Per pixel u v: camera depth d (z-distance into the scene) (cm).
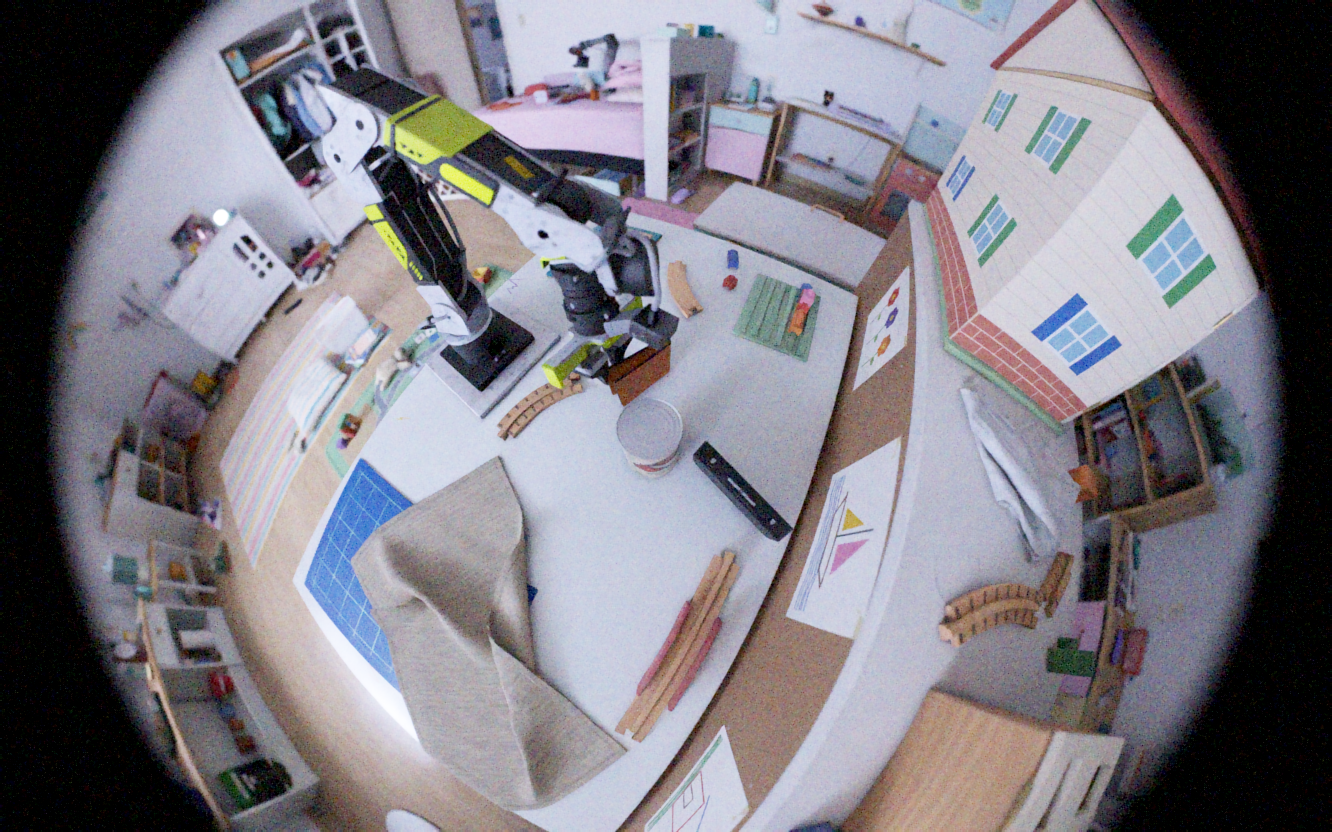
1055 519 17.6
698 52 107.8
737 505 39.7
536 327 54.1
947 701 12.0
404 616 31.3
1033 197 14.7
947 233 33.8
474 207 180.3
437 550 37.1
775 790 12.7
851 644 18.6
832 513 35.0
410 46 119.4
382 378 110.7
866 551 24.2
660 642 34.3
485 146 19.2
